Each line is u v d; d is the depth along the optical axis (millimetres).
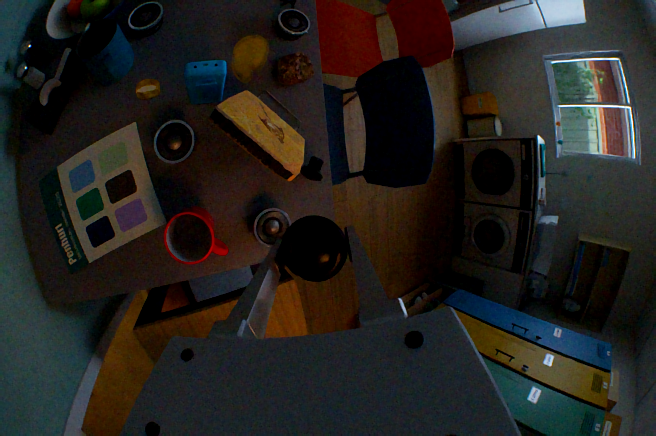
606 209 1000
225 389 50
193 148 334
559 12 607
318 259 150
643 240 595
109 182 255
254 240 425
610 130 1619
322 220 152
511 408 547
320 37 697
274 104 403
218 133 358
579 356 572
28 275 133
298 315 520
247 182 402
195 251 334
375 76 624
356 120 1365
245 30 335
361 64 811
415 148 600
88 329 304
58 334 177
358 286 103
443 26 588
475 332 1141
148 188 300
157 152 279
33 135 125
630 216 742
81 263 229
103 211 254
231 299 437
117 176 263
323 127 466
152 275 322
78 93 180
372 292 97
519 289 1551
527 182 1408
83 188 224
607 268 987
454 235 2218
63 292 201
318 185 482
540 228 1490
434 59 658
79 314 287
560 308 1339
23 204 129
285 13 334
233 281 873
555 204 1535
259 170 411
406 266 1832
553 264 1597
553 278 1593
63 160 189
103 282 262
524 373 699
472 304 1432
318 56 429
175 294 941
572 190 1336
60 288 196
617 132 1483
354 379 51
